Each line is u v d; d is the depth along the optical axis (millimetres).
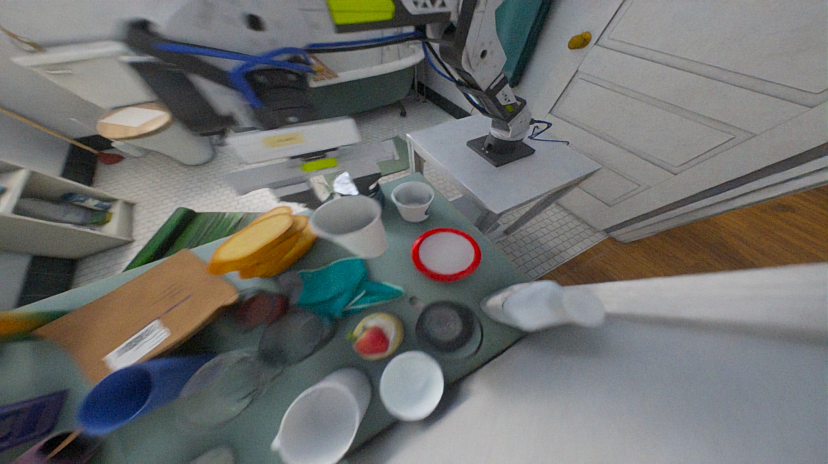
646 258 1255
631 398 159
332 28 174
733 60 623
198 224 1356
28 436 270
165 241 1236
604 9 761
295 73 198
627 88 846
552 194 748
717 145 746
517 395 228
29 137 1389
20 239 993
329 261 430
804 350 132
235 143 149
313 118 217
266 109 150
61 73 1237
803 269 172
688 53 678
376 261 431
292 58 175
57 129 1550
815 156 631
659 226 1084
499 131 540
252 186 229
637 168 975
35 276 1042
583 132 1066
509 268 426
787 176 683
